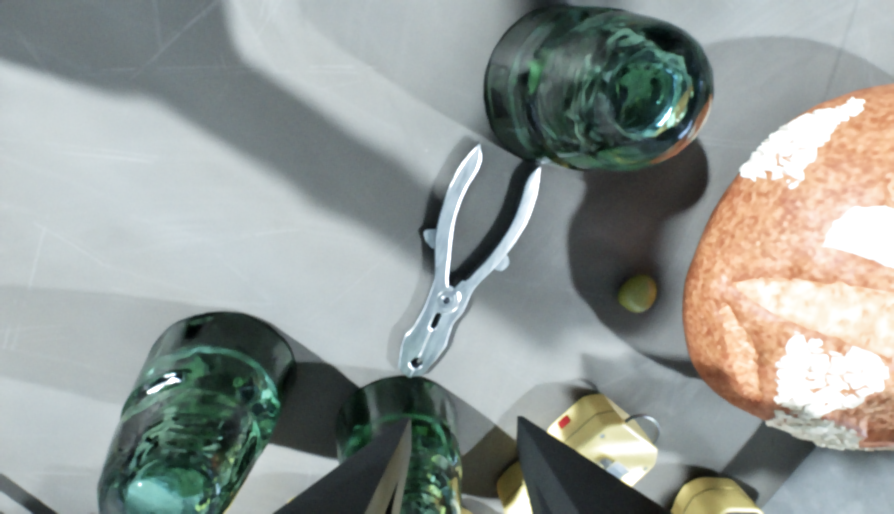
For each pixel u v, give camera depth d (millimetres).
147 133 232
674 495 407
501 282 299
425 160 262
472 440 343
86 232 244
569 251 300
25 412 273
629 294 299
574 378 339
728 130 290
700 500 375
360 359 301
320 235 267
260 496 326
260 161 247
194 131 236
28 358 262
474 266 292
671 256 316
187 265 259
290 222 261
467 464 350
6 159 225
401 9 233
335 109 244
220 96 232
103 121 227
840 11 275
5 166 226
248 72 231
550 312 315
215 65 227
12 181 229
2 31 207
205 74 228
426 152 261
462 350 313
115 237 247
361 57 237
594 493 89
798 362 249
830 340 238
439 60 245
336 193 260
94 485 299
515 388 333
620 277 315
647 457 332
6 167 227
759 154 269
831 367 243
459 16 239
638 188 293
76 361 267
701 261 283
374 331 295
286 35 228
